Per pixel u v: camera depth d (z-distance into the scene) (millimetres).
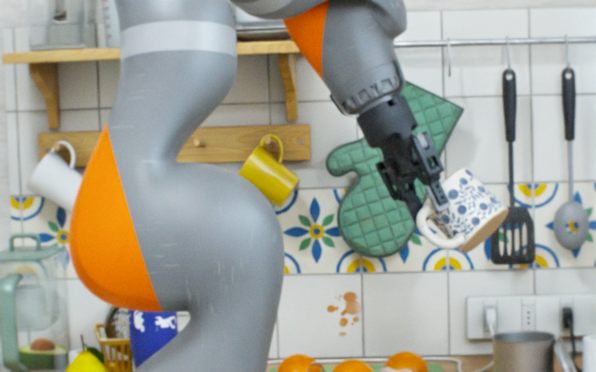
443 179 2630
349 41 2052
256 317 1706
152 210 1674
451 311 2652
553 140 2608
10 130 2681
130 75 1725
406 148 2058
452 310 2652
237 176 1735
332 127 2636
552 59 2593
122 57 1751
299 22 2076
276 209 2656
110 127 1721
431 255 2643
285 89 2589
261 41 2506
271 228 1714
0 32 2675
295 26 2083
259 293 1702
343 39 2052
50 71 2606
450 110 2550
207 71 1719
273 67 2633
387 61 2068
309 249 2659
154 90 1705
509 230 2628
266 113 2642
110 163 1701
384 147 2110
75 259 1714
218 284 1684
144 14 1723
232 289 1688
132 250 1674
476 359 2622
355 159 2569
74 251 1712
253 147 2633
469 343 2655
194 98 1717
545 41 2551
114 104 1741
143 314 2171
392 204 2571
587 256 2622
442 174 2629
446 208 2051
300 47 2094
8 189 2703
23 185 2690
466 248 2074
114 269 1685
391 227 2575
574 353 2478
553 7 2585
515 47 2596
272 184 2557
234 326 1695
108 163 1702
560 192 2614
